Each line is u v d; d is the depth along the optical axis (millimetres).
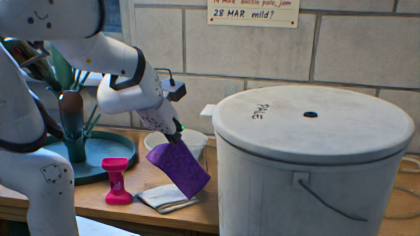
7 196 1419
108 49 889
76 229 958
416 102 1571
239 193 810
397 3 1434
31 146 801
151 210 1348
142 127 1874
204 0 1559
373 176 742
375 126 790
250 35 1583
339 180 725
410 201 1388
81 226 1236
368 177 737
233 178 809
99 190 1449
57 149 1695
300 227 780
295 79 1626
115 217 1357
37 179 841
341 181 726
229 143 778
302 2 1492
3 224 1549
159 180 1504
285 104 886
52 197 868
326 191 735
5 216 1494
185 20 1611
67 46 832
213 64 1666
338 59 1557
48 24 682
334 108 866
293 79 1627
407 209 1350
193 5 1578
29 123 782
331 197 743
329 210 757
